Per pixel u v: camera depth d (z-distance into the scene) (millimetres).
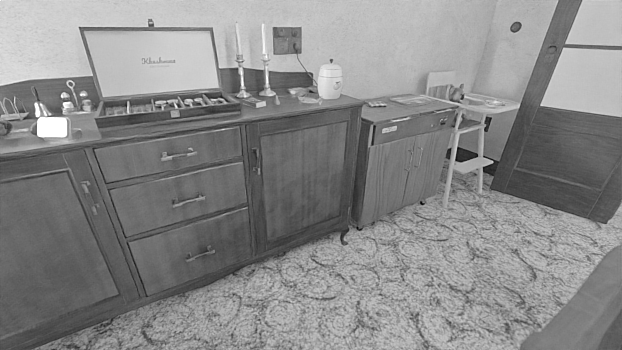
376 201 1829
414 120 1688
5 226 895
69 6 1121
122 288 1177
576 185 2080
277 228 1487
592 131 1926
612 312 324
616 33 1721
